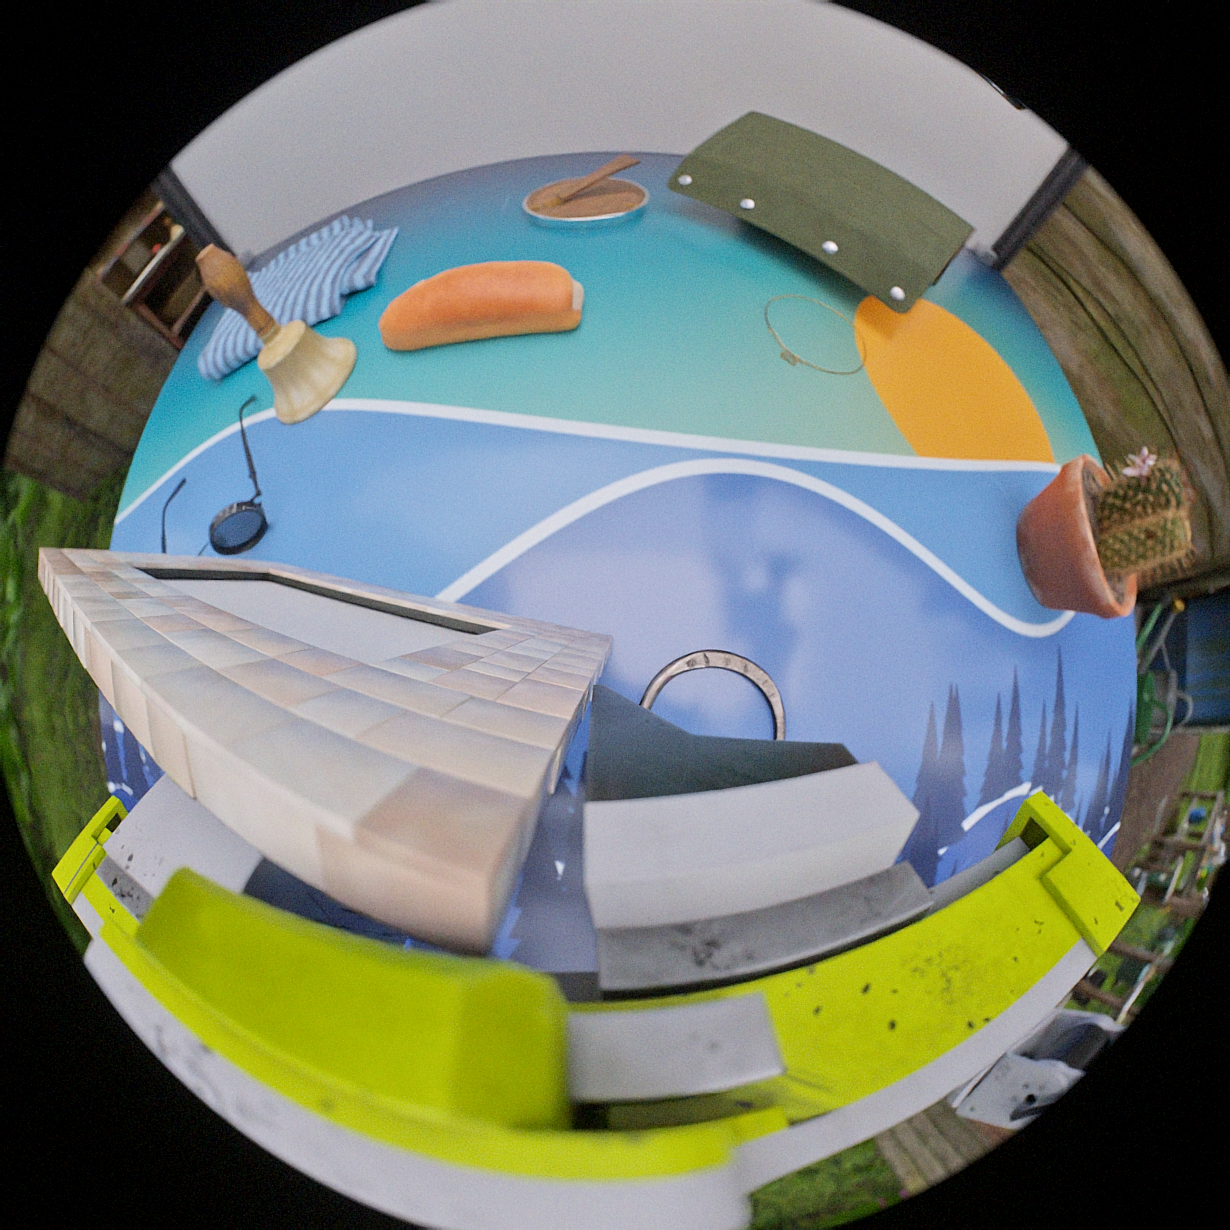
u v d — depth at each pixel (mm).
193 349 234
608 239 241
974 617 207
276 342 159
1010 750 196
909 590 208
